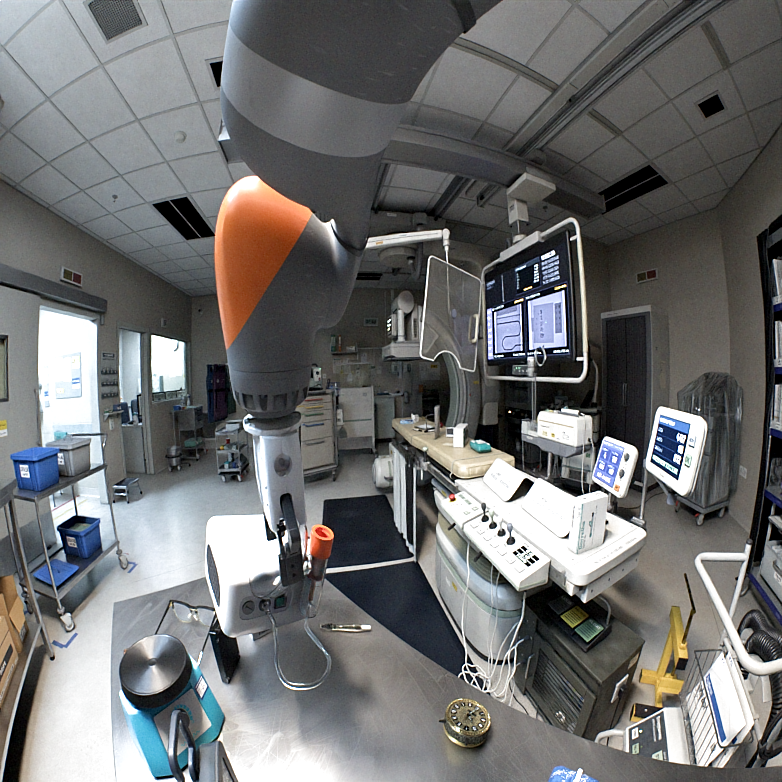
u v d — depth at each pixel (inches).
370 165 7.19
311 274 11.22
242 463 183.82
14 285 48.56
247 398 11.82
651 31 31.50
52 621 39.06
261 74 4.39
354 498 154.43
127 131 57.17
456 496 61.39
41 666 26.02
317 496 158.17
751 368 64.13
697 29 22.44
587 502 35.52
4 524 41.39
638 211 110.57
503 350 115.81
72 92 32.37
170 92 52.91
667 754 14.90
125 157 66.62
